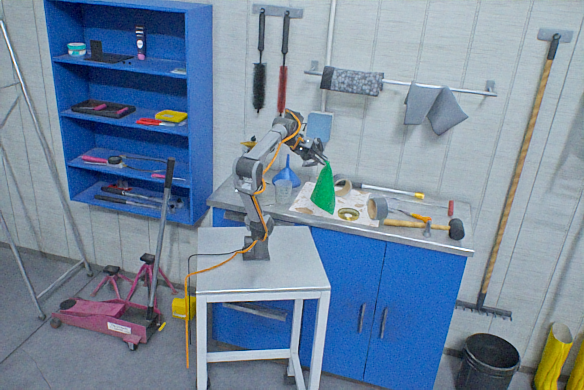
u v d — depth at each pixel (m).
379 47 2.138
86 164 2.557
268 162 2.513
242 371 2.485
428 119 2.202
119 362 2.495
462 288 2.488
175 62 2.392
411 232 2.022
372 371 2.322
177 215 2.548
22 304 2.840
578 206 2.167
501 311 2.433
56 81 2.383
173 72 2.205
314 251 1.897
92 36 2.501
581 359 2.311
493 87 2.070
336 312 2.245
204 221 2.778
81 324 2.661
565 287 2.333
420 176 2.317
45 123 2.816
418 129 2.232
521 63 2.007
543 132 2.088
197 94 2.280
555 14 1.904
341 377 2.468
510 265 2.367
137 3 2.139
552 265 2.308
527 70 2.011
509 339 2.528
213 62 2.382
